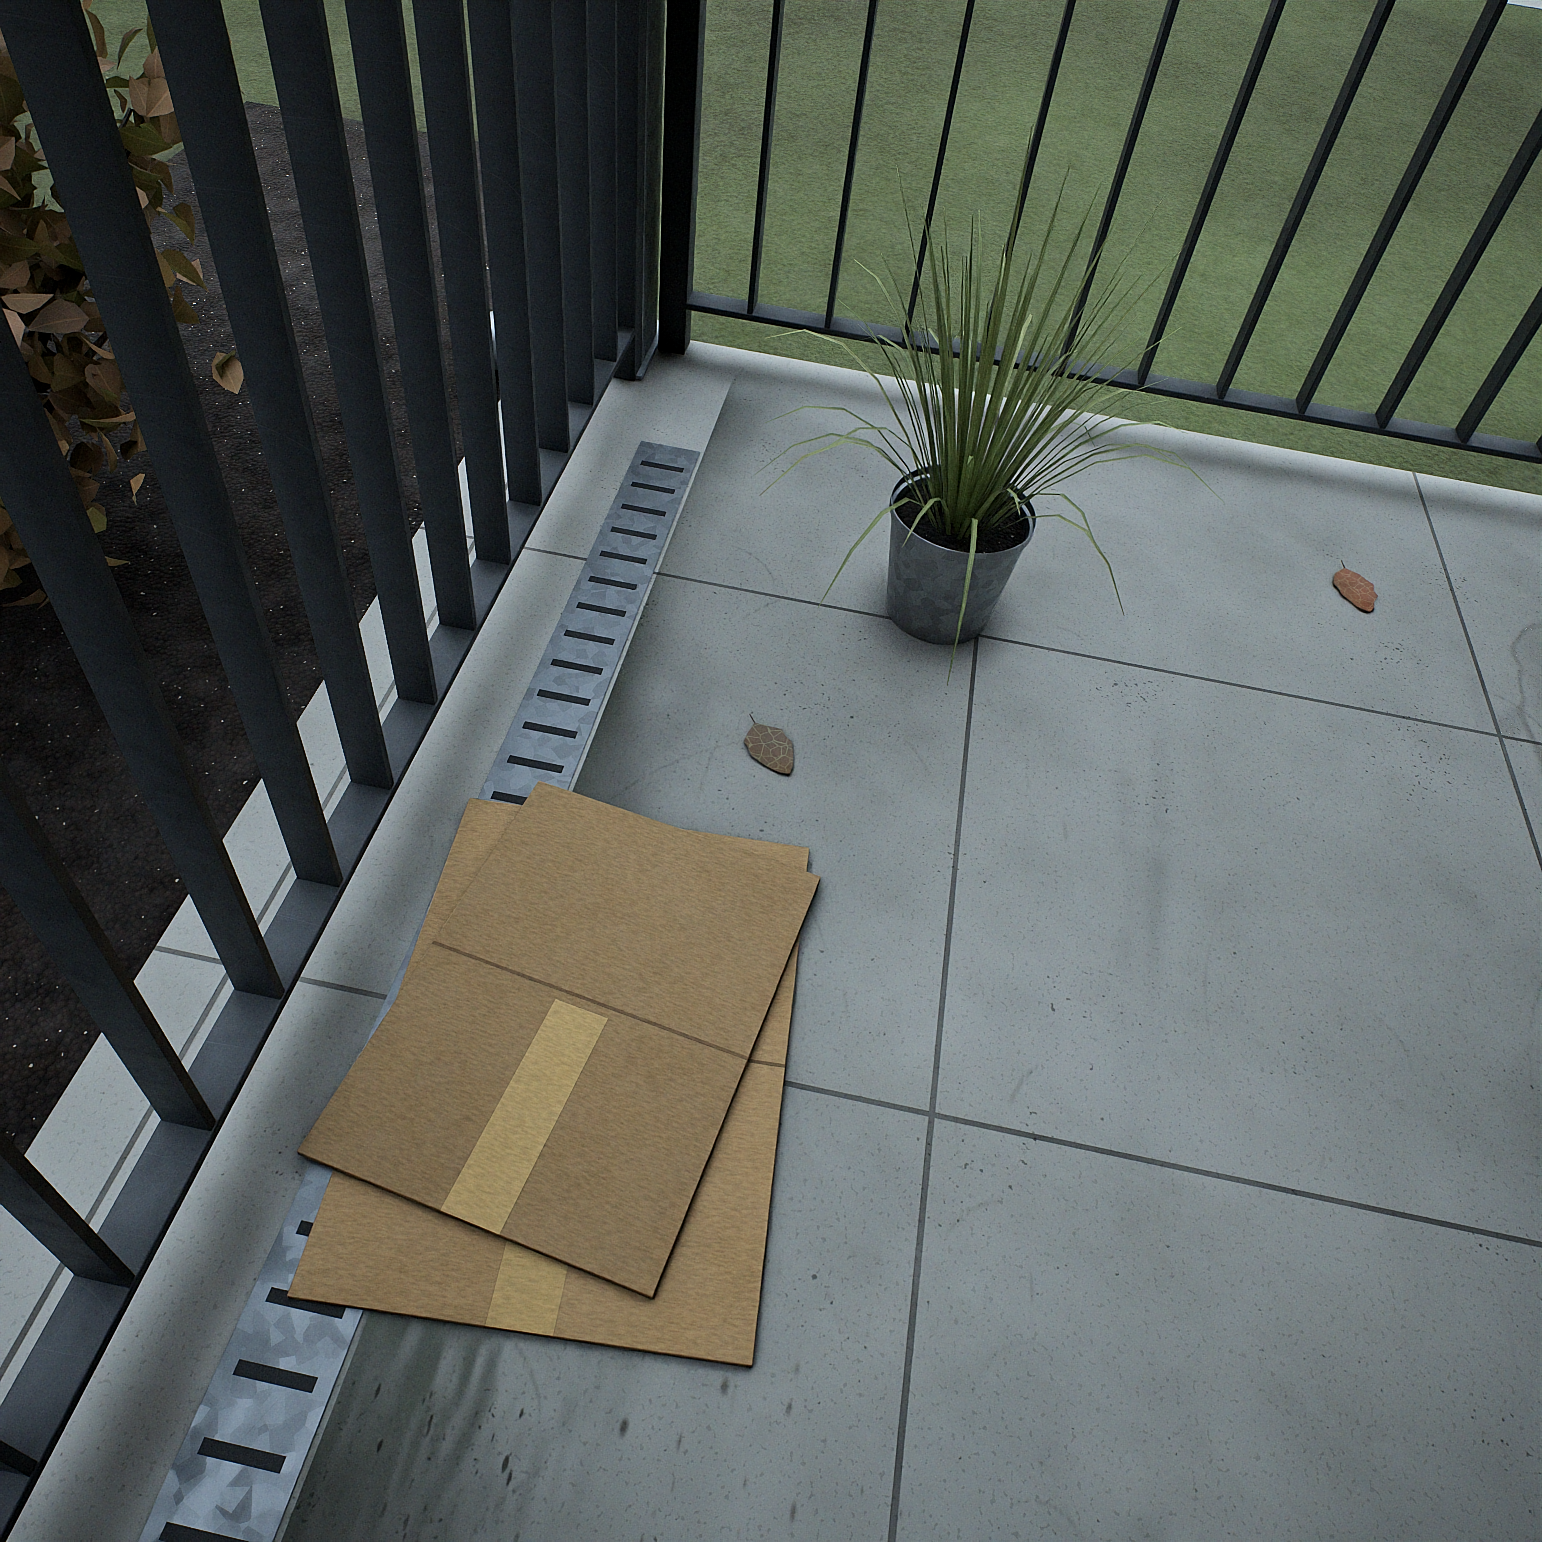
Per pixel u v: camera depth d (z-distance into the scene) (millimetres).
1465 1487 820
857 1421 812
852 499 1517
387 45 785
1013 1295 877
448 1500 759
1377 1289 906
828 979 1042
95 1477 750
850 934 1076
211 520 690
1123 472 1616
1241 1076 1017
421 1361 811
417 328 938
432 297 916
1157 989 1067
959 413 1171
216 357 1047
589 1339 824
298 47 693
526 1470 775
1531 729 1346
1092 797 1214
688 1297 849
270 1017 883
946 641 1343
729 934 1047
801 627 1345
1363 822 1227
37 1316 807
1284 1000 1072
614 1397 808
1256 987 1079
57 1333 731
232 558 710
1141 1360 855
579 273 1337
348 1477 763
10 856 588
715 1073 958
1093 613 1410
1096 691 1321
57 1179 869
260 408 757
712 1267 864
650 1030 978
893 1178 928
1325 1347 873
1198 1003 1061
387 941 1026
